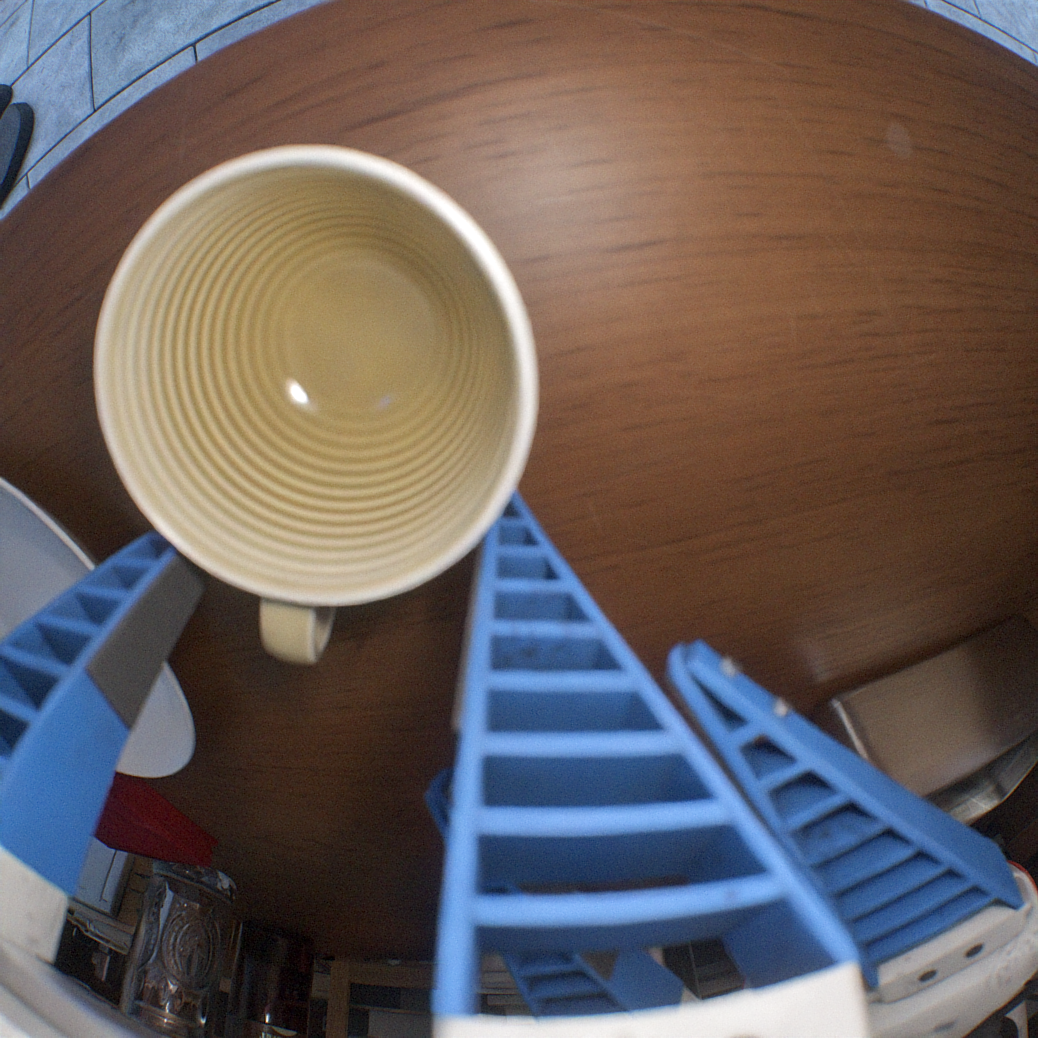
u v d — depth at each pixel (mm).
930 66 61
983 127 67
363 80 71
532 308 100
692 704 65
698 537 131
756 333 103
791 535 133
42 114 519
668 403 112
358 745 171
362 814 201
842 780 57
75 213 73
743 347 105
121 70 540
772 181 85
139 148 69
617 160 84
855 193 85
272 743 172
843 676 169
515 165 84
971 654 157
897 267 93
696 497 125
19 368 90
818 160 81
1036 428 116
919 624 159
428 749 173
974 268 91
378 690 155
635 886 271
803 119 76
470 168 84
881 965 57
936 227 86
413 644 145
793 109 75
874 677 169
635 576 136
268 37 61
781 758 64
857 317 101
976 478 126
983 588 154
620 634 147
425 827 208
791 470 122
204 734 170
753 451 119
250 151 76
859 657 164
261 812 204
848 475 123
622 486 122
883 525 133
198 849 214
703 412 113
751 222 90
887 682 164
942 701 146
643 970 84
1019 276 90
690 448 118
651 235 92
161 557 73
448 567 132
